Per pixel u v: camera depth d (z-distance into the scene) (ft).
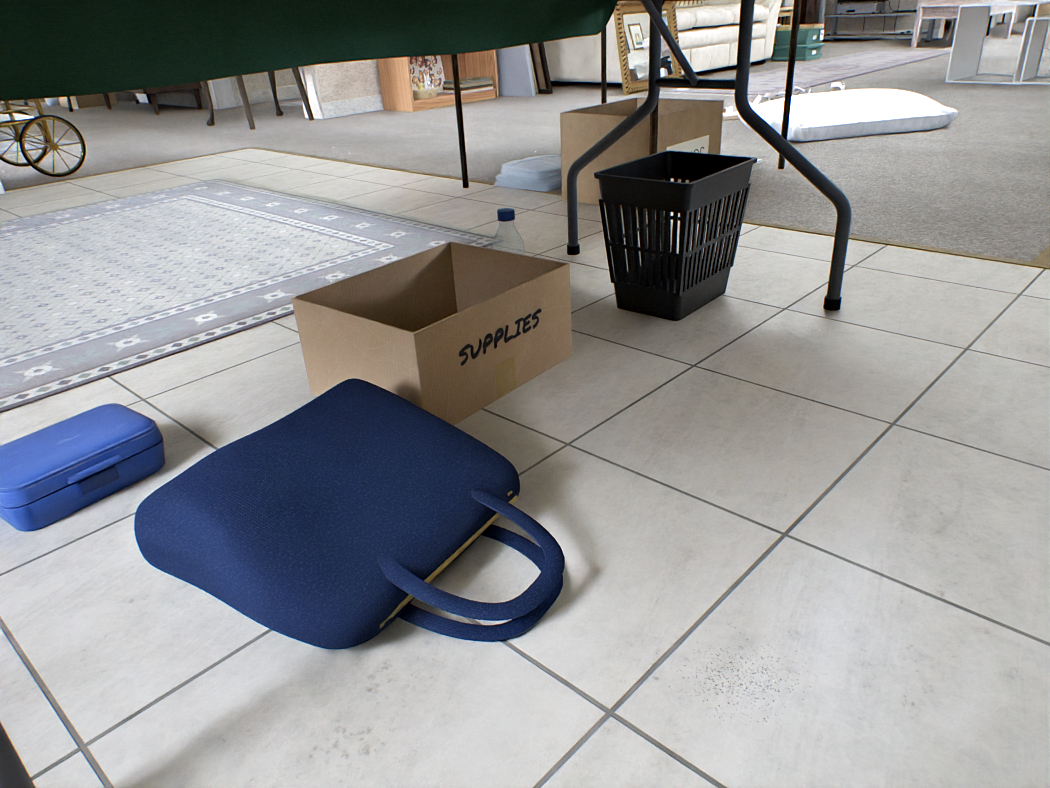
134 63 3.721
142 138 13.917
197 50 3.893
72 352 4.859
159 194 9.193
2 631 2.661
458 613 2.431
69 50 3.487
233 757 2.159
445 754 2.133
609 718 2.211
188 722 2.275
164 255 6.772
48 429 3.457
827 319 4.763
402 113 15.255
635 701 2.260
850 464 3.315
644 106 5.265
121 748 2.205
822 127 10.123
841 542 2.855
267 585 2.449
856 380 4.012
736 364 4.257
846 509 3.033
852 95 10.572
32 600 2.798
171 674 2.446
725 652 2.410
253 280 5.997
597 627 2.533
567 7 5.692
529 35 5.517
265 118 15.686
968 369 4.059
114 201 8.968
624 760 2.087
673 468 3.358
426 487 2.853
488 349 3.858
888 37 27.302
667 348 4.497
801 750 2.087
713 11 18.267
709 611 2.572
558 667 2.390
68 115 18.256
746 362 4.273
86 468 3.260
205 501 2.646
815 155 9.368
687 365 4.278
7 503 3.075
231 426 3.913
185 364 4.650
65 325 5.307
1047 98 12.598
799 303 5.027
